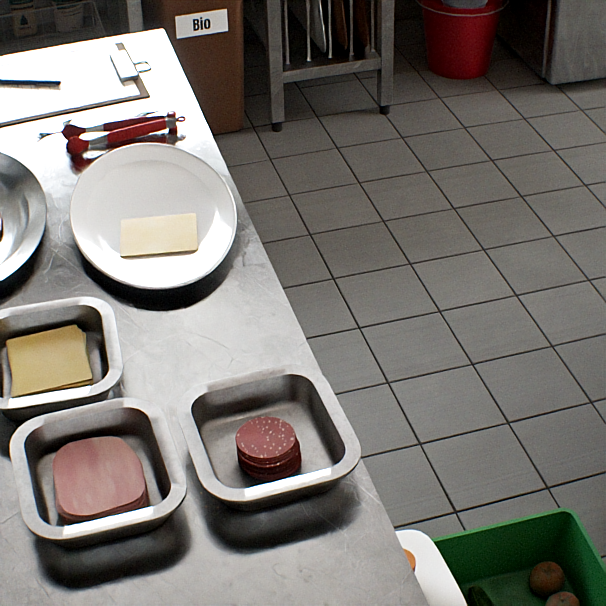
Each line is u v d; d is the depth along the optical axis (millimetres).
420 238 3030
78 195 1560
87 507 1099
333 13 3418
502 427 2459
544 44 3610
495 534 2064
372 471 2369
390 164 3332
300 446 1189
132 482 1125
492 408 2507
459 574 2101
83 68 1903
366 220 3104
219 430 1211
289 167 3332
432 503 2292
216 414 1219
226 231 1480
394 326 2744
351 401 2540
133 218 1528
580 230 3045
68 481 1127
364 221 3100
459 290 2848
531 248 2983
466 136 3454
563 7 3467
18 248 1475
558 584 2061
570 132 3467
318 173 3302
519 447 2409
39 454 1174
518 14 3748
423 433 2453
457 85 3723
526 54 3756
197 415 1200
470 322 2747
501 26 3902
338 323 2758
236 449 1188
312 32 3463
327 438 1184
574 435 2431
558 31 3515
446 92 3685
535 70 3715
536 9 3608
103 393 1208
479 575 2118
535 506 2274
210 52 3295
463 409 2508
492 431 2450
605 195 3181
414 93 3682
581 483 2318
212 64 3321
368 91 3701
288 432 1173
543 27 3588
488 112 3573
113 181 1602
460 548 2060
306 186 3248
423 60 3876
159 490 1143
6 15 3554
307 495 1128
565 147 3395
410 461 2388
